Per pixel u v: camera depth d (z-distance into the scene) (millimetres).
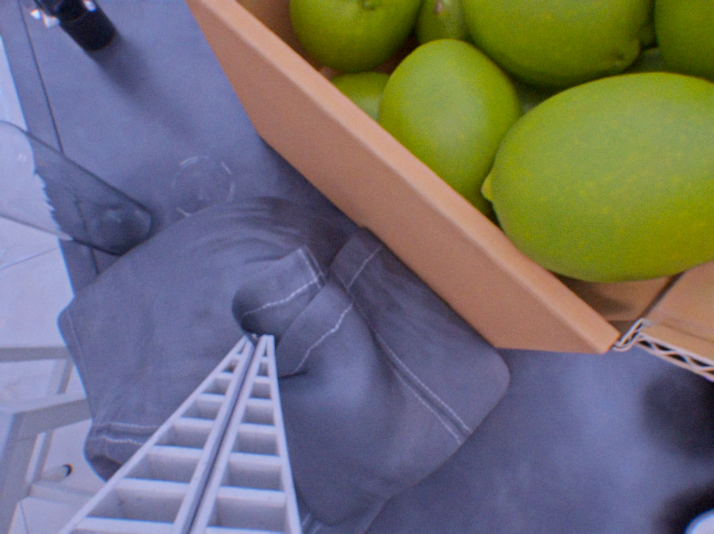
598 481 222
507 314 158
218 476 109
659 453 224
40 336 1084
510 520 219
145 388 198
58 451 1037
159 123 258
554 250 107
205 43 267
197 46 266
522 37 128
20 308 1097
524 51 131
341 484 178
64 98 261
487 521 219
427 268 197
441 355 208
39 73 265
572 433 226
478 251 129
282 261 158
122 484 104
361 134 132
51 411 458
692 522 208
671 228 91
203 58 265
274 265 157
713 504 219
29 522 1011
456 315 219
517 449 225
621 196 91
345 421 162
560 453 224
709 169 86
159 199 250
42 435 915
